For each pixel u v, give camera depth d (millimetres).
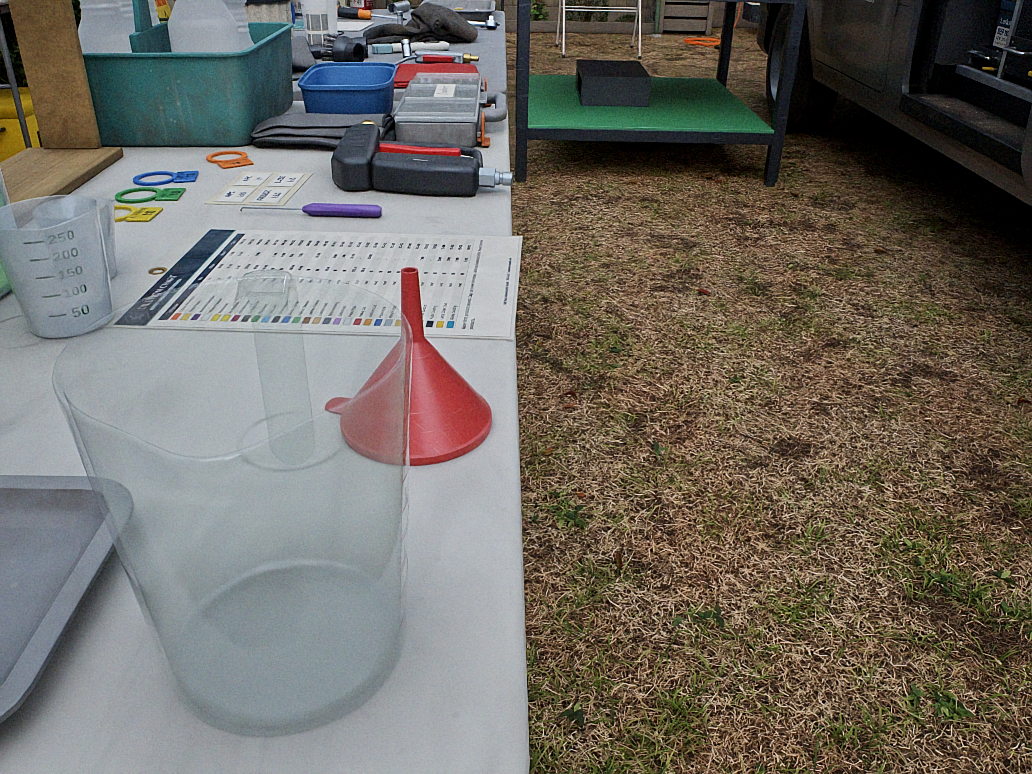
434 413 481
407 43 1666
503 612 381
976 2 2849
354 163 897
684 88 4115
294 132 1067
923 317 2417
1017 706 1229
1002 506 1657
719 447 1828
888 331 2338
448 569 405
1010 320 2382
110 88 1028
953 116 2634
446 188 896
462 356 592
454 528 432
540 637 1349
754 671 1290
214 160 1010
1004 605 1408
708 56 6494
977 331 2346
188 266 725
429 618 377
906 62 2904
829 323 2372
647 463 1772
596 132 3398
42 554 403
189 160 1021
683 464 1741
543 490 1686
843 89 3523
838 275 2678
